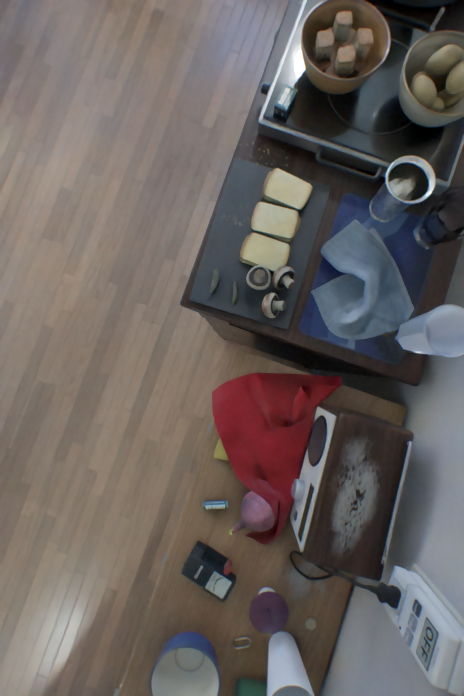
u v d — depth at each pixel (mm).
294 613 601
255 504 552
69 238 1505
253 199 582
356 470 486
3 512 1426
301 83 555
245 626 599
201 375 1465
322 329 573
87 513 1426
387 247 582
